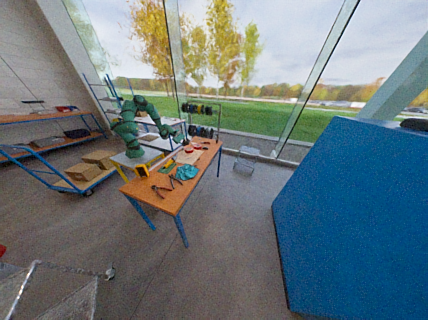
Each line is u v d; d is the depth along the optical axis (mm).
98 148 2830
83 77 2744
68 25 2369
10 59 2093
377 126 538
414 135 415
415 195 381
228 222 1386
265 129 5765
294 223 985
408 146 423
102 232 1210
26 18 2146
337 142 742
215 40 14903
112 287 882
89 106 3224
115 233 1209
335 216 637
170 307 817
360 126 618
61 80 2694
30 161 2208
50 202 1477
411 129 496
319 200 775
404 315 347
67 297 694
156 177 897
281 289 926
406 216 389
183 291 886
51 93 2602
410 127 512
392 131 479
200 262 1043
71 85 2858
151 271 973
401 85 2144
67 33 2380
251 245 1187
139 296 852
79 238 1151
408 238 374
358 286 469
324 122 7487
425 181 367
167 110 9294
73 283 888
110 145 3013
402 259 376
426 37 1950
